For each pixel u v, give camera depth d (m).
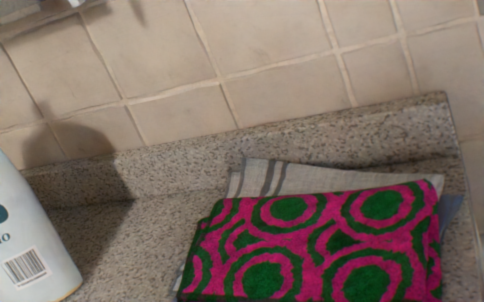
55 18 0.534
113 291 0.479
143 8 0.492
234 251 0.419
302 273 0.373
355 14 0.427
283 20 0.451
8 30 0.560
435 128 0.429
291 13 0.445
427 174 0.410
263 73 0.482
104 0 0.504
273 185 0.487
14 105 0.611
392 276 0.334
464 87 0.426
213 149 0.518
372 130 0.450
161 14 0.488
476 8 0.396
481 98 0.425
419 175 0.414
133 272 0.489
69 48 0.543
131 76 0.535
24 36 0.556
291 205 0.434
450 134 0.428
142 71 0.527
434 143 0.436
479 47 0.407
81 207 0.624
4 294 0.486
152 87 0.532
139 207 0.573
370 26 0.428
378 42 0.434
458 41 0.410
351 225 0.389
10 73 0.589
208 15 0.473
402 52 0.431
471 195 0.470
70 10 0.523
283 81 0.479
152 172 0.561
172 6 0.480
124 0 0.494
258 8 0.453
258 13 0.455
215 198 0.529
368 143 0.457
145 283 0.470
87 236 0.569
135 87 0.540
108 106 0.567
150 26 0.499
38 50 0.558
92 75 0.551
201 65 0.501
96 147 0.600
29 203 0.461
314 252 0.383
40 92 0.587
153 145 0.562
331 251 0.377
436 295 0.325
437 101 0.421
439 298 0.324
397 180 0.422
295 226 0.413
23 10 0.540
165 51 0.506
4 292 0.485
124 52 0.523
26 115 0.613
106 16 0.509
